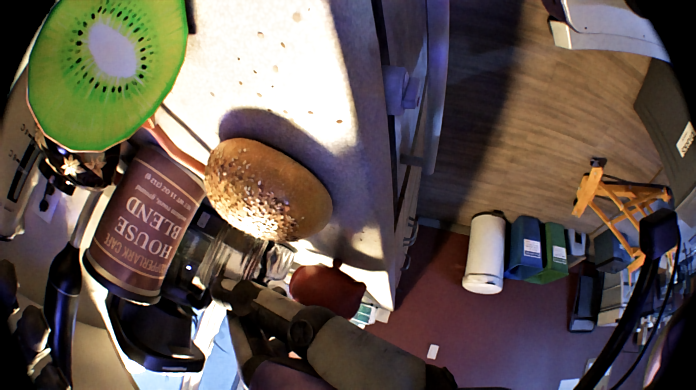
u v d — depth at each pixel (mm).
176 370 233
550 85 531
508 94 690
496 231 1390
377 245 170
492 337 1301
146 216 135
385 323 1586
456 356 1315
